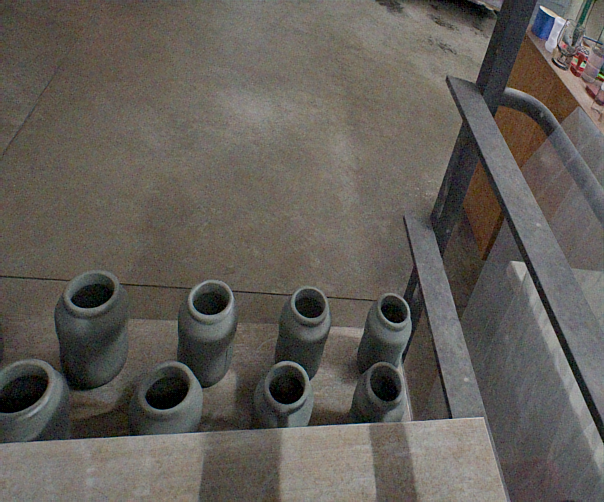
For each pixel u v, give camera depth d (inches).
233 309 22.84
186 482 13.87
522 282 31.04
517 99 24.70
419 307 30.56
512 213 17.17
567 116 64.48
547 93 69.17
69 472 12.96
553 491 47.82
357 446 16.60
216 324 21.86
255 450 15.20
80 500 12.65
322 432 16.44
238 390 24.22
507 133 78.63
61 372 21.60
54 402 17.35
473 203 87.34
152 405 20.32
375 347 25.80
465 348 22.43
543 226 17.41
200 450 14.58
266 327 27.30
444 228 27.62
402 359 32.84
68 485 12.76
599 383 12.93
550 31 76.09
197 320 21.48
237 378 24.62
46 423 16.99
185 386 20.44
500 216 78.46
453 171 25.95
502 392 34.29
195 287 22.26
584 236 59.01
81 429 20.42
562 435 28.78
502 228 80.06
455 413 19.77
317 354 24.82
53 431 17.34
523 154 73.42
